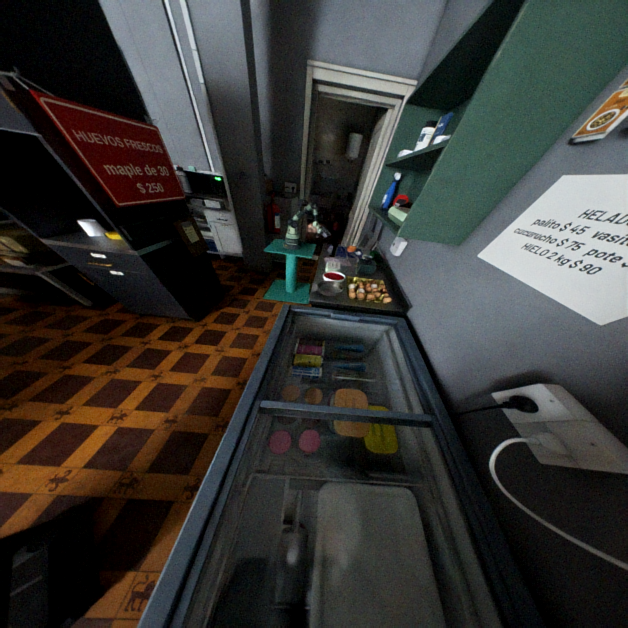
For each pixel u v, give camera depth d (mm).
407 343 754
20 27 532
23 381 1090
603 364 301
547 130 423
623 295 295
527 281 434
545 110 399
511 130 427
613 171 335
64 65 624
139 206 960
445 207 573
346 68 1535
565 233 383
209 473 365
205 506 330
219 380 1250
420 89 782
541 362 379
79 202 1075
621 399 278
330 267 1153
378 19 1363
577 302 344
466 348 561
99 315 1578
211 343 1491
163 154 981
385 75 1552
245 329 1666
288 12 1363
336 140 4533
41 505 737
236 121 1362
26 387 1067
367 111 4099
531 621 279
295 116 1806
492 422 446
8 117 574
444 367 630
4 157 808
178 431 991
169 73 1618
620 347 288
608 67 350
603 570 263
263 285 2324
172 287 1294
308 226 5252
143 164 893
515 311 447
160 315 1670
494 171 491
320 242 4142
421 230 640
